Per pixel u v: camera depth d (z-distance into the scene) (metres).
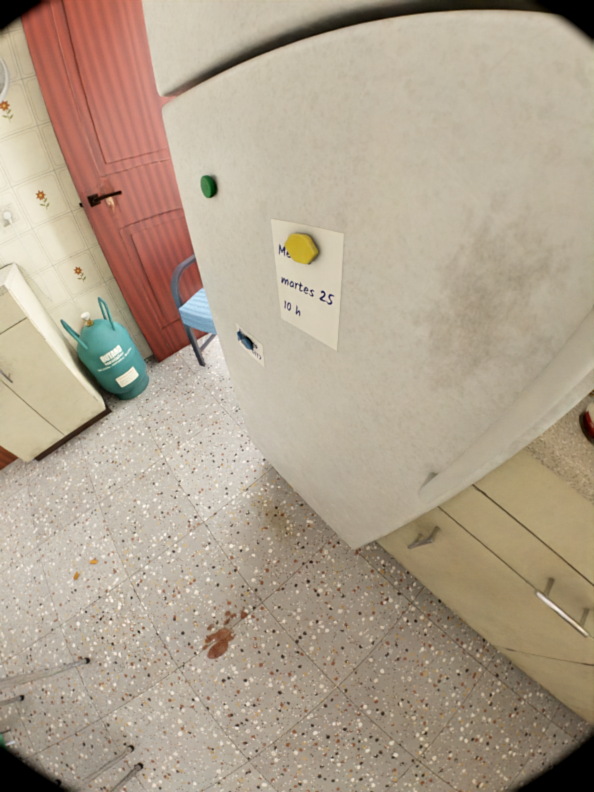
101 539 0.919
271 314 0.360
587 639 0.245
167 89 0.227
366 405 0.304
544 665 0.379
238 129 0.199
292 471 0.777
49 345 0.884
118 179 0.869
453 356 0.180
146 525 0.974
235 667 0.649
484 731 0.422
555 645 0.323
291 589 0.826
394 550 0.754
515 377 0.147
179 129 0.261
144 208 1.028
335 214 0.189
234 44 0.136
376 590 0.806
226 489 1.086
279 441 0.697
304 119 0.151
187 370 1.566
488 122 0.082
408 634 0.694
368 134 0.129
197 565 0.880
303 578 0.850
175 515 1.007
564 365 0.088
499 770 0.310
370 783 0.371
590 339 0.074
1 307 0.673
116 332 1.183
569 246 0.087
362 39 0.088
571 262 0.090
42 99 0.527
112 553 0.886
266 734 0.501
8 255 0.790
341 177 0.164
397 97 0.102
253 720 0.532
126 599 0.775
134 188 0.940
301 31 0.110
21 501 0.993
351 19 0.090
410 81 0.092
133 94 0.680
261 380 0.541
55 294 1.042
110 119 0.693
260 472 1.136
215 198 0.299
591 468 0.193
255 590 0.825
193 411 1.363
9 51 0.324
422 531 0.547
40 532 0.906
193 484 1.100
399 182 0.137
